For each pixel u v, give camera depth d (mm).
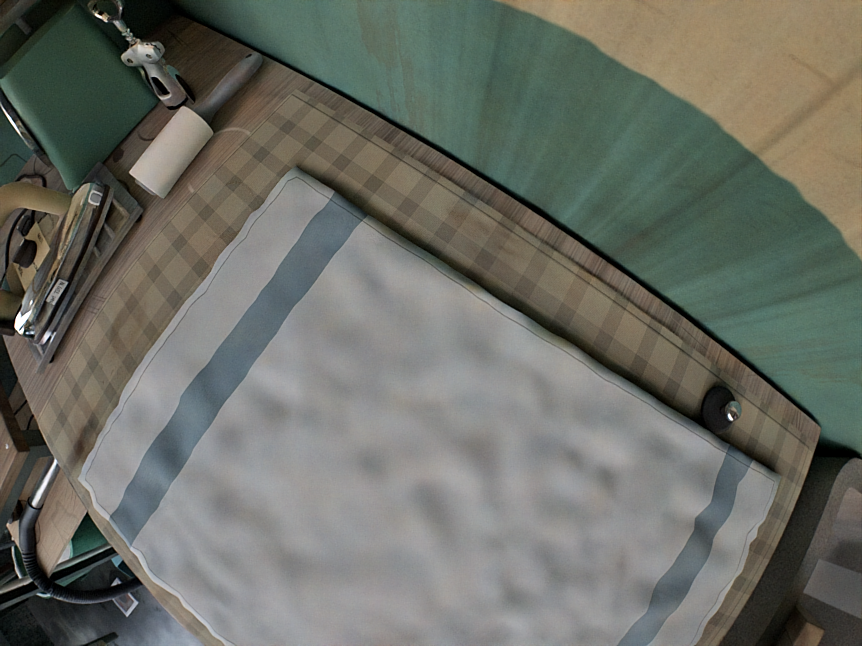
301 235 310
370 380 270
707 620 164
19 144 374
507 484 236
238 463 239
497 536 222
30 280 241
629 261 310
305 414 254
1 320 222
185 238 323
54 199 255
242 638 173
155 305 297
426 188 340
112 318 291
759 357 262
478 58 234
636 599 185
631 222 266
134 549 196
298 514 225
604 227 297
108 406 256
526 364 274
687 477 224
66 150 309
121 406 248
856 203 109
